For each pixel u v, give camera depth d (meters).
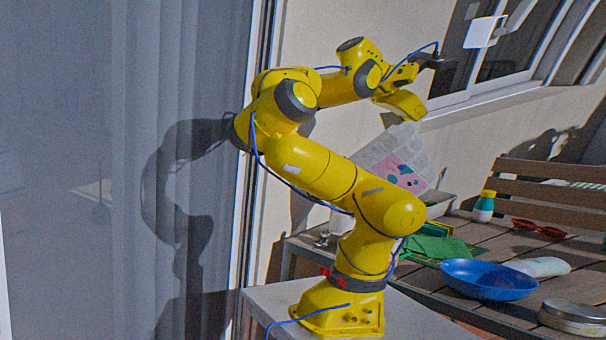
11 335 1.512
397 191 1.203
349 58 1.449
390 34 1.885
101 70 1.410
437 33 2.020
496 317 1.417
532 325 1.392
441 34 2.034
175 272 1.808
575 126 2.754
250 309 1.523
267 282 1.968
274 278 1.983
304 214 1.958
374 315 1.335
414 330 1.344
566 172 2.106
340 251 1.344
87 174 1.490
